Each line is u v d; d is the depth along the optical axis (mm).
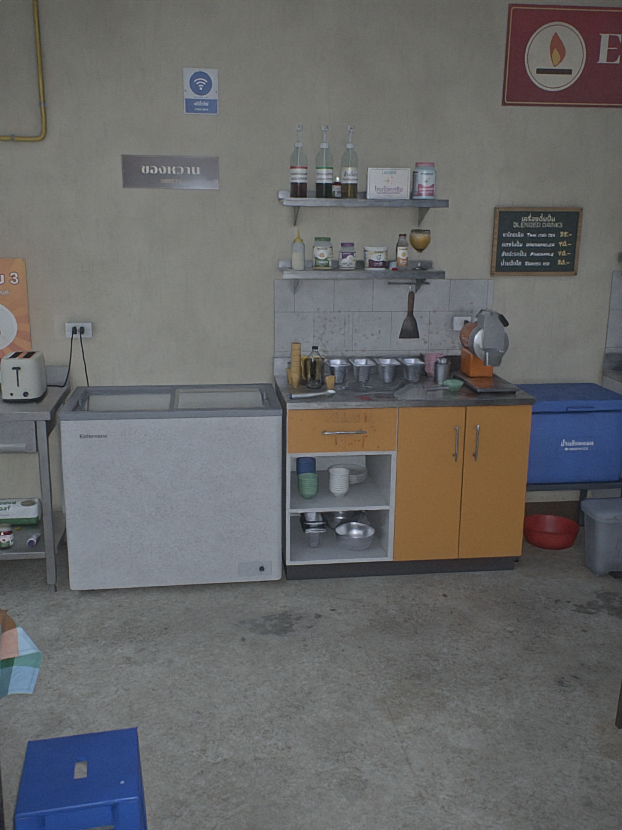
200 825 2380
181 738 2762
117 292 4048
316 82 3943
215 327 4153
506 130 4117
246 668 3180
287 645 3349
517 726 2849
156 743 2736
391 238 4166
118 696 2993
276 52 3889
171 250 4036
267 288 4141
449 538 3914
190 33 3821
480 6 3964
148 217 3985
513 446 3847
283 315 4180
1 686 2078
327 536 4155
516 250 4256
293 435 3691
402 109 4026
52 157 3866
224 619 3554
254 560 3798
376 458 4129
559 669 3204
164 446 3614
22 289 3983
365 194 4090
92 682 3080
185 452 3633
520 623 3553
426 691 3044
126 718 2867
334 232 4120
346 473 3922
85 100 3828
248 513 3740
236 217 4040
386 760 2664
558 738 2789
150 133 3898
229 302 4132
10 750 2699
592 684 3108
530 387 4306
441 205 3917
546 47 4046
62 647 3321
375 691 3039
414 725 2844
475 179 4153
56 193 3905
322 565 3936
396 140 4056
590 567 4055
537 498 4619
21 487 4213
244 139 3960
